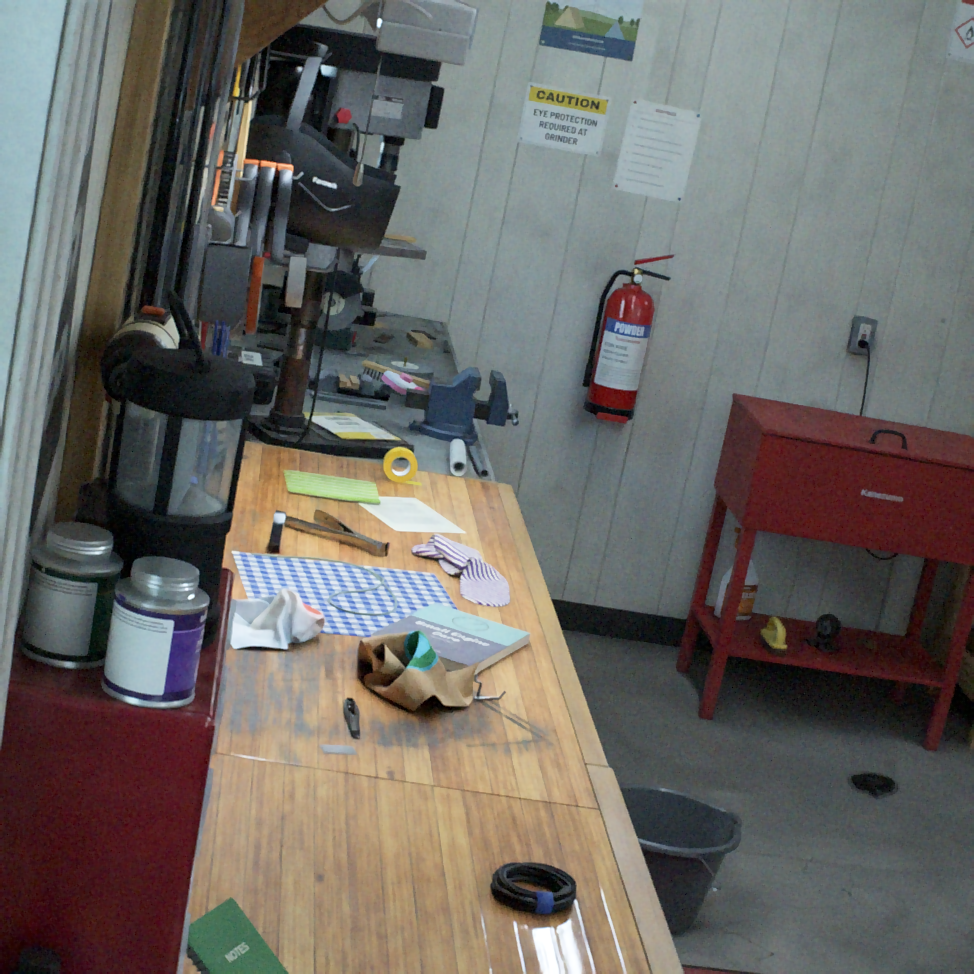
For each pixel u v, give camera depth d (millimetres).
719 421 6272
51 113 1240
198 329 2147
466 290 6102
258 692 2819
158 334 1658
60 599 1488
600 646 6308
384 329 5795
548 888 2383
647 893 2421
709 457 6299
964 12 6001
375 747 2708
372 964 2116
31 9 1216
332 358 5257
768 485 5655
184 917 1505
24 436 1319
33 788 1464
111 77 1615
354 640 3110
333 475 4039
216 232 3106
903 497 5698
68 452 1793
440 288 6094
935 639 6468
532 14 5905
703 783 5344
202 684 1528
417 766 2672
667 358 6207
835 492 5677
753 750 5659
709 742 5657
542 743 2841
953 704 6400
